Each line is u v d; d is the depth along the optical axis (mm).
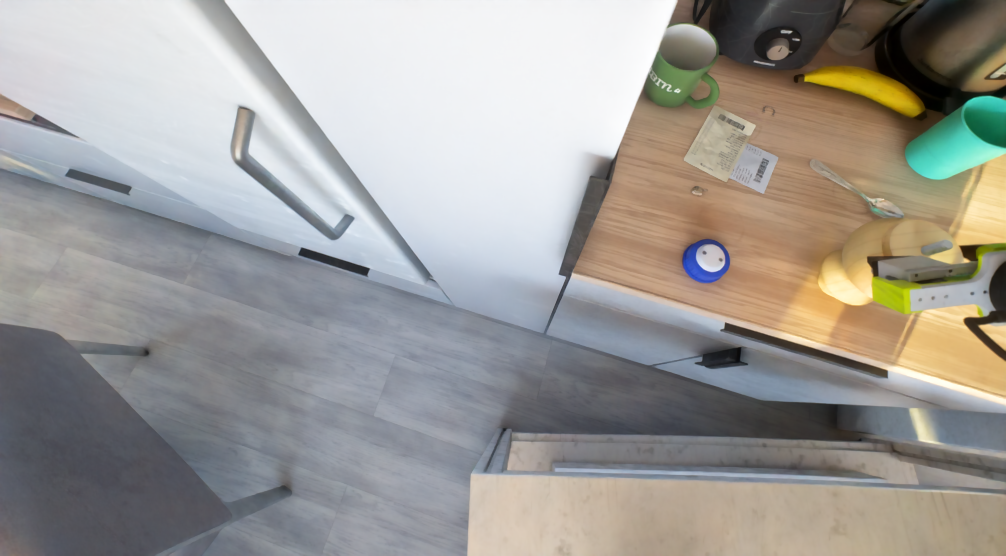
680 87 653
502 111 333
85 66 475
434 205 577
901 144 677
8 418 867
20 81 591
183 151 671
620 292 690
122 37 388
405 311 1519
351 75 349
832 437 1354
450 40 278
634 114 707
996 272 377
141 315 1535
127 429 1058
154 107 529
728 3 690
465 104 339
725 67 736
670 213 645
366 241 871
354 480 1340
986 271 379
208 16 340
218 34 354
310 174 586
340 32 303
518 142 367
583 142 338
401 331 1495
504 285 900
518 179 431
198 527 953
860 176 660
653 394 1407
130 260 1607
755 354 798
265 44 345
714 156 676
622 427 1376
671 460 1210
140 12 341
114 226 1656
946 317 585
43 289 1577
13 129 940
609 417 1387
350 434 1386
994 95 684
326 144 541
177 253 1612
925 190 650
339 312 1523
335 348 1480
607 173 370
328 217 782
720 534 580
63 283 1583
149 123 593
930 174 647
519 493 601
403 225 712
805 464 1201
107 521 816
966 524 580
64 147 958
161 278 1580
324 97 396
